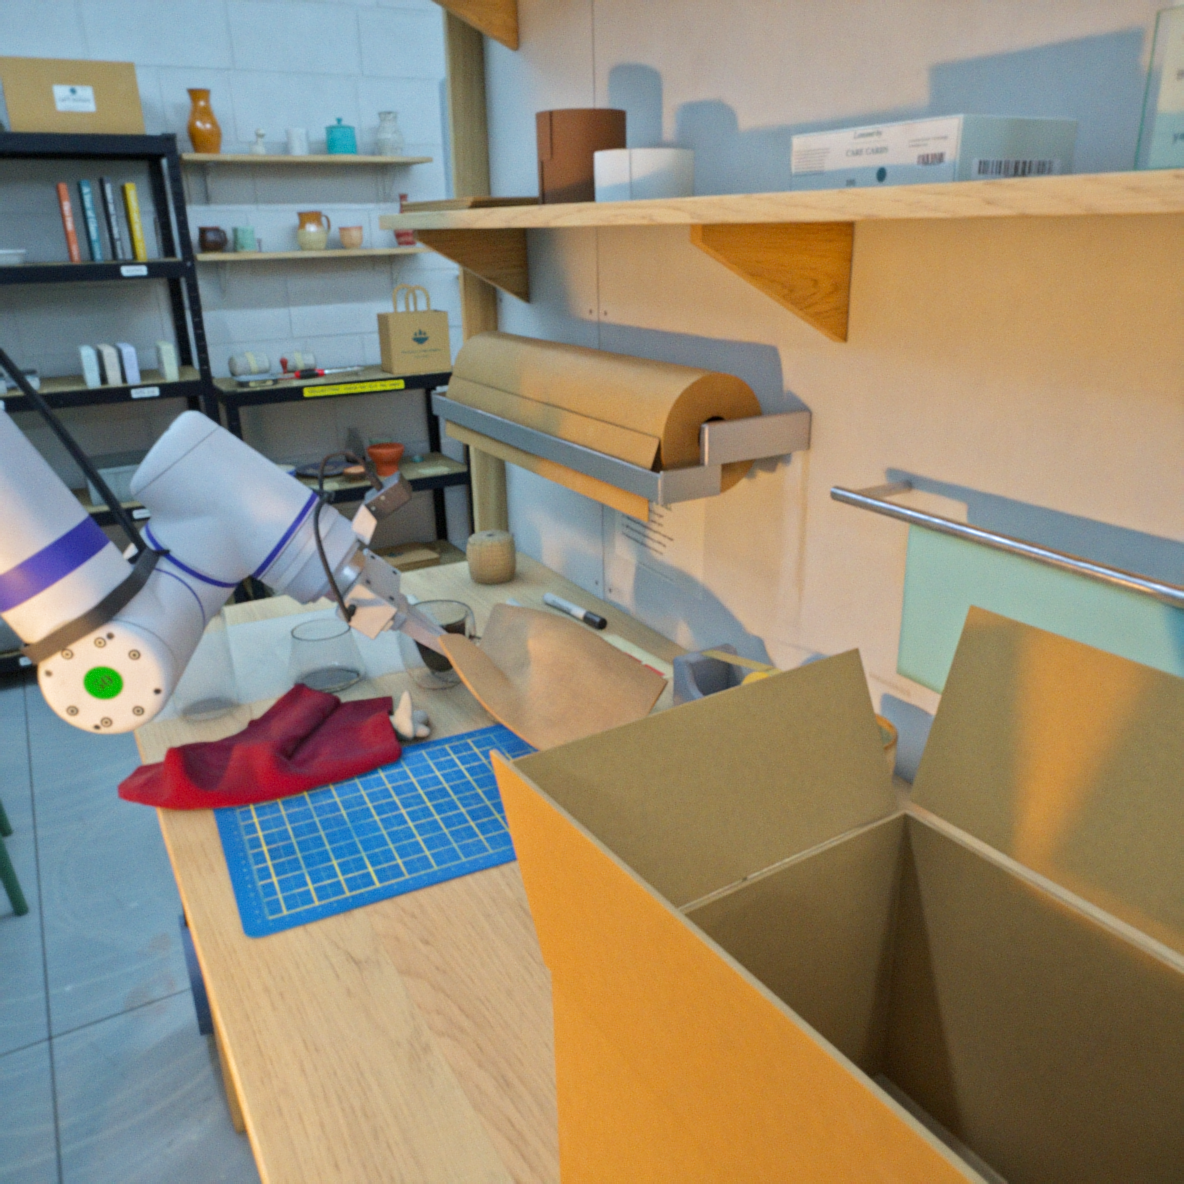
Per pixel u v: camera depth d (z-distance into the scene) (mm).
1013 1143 560
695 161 1098
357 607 940
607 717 978
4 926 2170
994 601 766
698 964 307
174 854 897
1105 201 501
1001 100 762
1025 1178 557
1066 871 501
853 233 917
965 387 840
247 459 927
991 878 534
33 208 3266
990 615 549
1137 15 664
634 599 1399
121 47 3258
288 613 1453
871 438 945
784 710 547
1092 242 720
